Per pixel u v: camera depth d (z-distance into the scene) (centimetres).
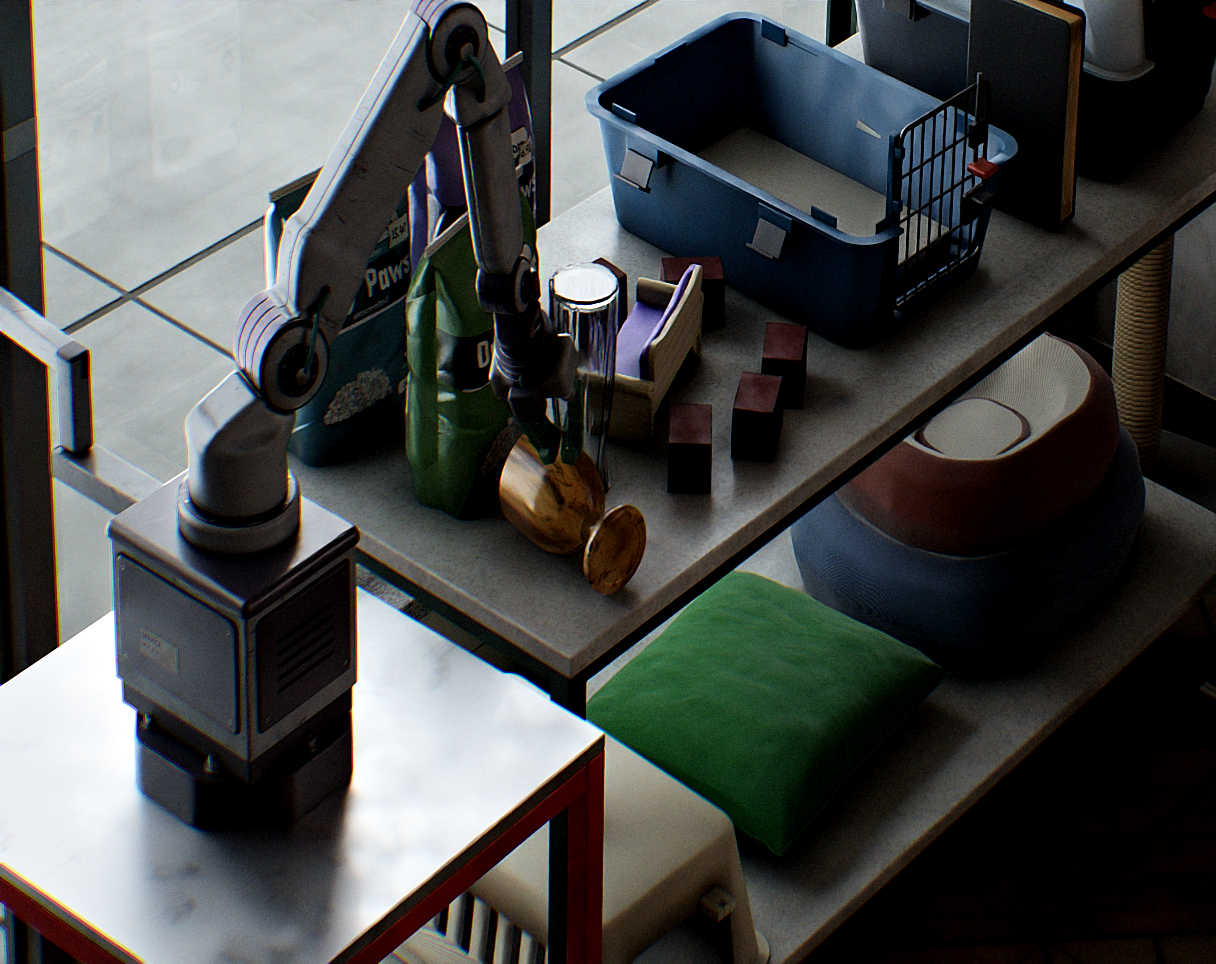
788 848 461.0
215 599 353.7
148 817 363.0
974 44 467.1
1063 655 497.9
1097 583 503.7
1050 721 485.8
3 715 374.9
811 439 425.3
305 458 414.9
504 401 385.3
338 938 349.9
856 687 473.8
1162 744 513.0
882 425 429.1
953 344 444.3
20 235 406.2
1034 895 484.6
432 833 363.5
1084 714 517.6
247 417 356.3
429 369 402.8
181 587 357.2
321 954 347.9
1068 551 496.8
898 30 491.5
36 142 404.9
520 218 371.9
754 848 460.6
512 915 428.2
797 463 421.1
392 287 414.5
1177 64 500.1
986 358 445.3
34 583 420.9
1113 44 470.4
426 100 358.4
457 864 361.4
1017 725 484.5
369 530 405.2
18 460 414.2
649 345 418.6
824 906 452.3
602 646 392.5
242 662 354.3
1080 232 468.4
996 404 513.3
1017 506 489.8
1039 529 495.6
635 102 464.4
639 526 397.1
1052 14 460.9
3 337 409.9
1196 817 500.1
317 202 357.0
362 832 363.0
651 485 415.6
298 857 359.3
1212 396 573.6
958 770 476.0
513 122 428.8
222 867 357.4
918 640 489.3
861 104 468.8
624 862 430.3
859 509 496.3
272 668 356.7
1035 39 461.2
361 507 408.8
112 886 354.2
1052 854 491.8
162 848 359.2
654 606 398.8
